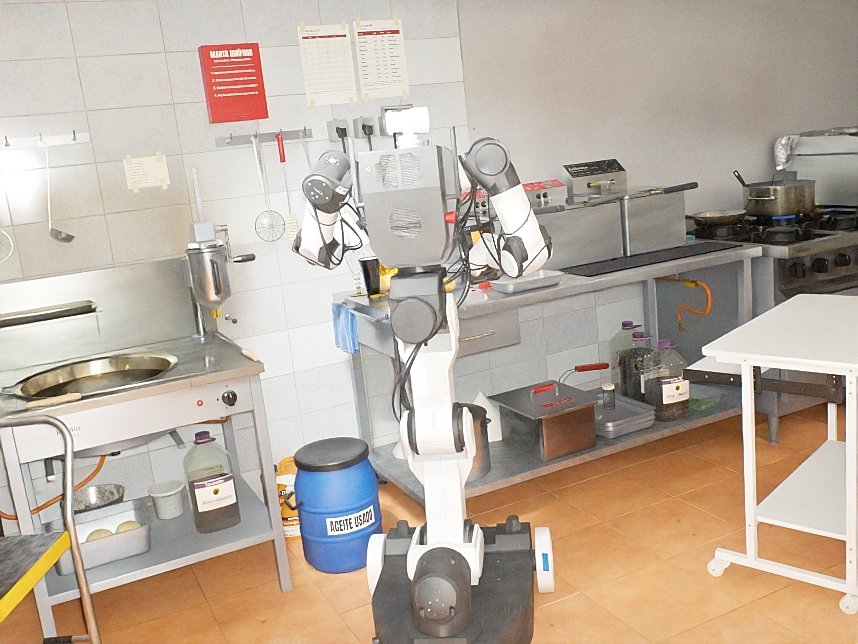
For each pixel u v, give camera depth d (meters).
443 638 2.177
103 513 2.890
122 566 2.668
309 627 2.639
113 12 2.954
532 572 2.647
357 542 2.924
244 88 3.128
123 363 2.984
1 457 3.000
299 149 3.314
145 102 3.042
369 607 2.716
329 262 2.461
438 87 3.536
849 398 2.276
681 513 3.125
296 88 3.274
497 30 3.616
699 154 4.204
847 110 4.618
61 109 2.926
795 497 2.654
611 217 3.411
